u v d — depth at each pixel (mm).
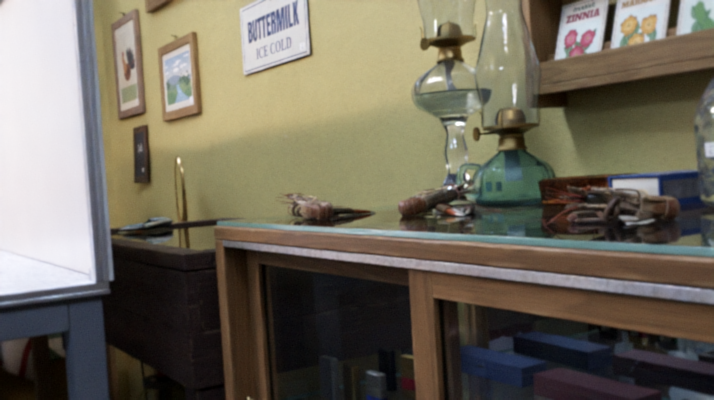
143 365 3146
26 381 3135
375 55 1630
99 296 1189
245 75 2159
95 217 1177
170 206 2744
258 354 1142
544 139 1254
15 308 1130
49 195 1482
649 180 874
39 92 1488
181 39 2492
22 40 1580
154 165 2854
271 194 2080
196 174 2517
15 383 3115
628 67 1034
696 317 505
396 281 836
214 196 2406
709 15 959
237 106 2218
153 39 2763
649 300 534
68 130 1327
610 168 1149
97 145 1178
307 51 1852
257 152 2132
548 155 1249
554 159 1239
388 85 1599
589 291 577
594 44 1105
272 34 1996
